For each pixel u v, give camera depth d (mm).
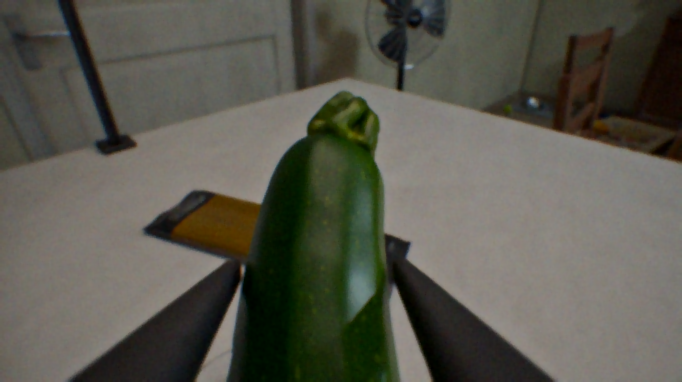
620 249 474
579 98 3447
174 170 672
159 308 401
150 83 1389
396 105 964
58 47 1161
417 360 345
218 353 354
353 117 107
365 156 100
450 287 422
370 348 76
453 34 2563
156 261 465
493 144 751
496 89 3386
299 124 858
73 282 436
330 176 92
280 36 1704
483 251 474
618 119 1971
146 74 1368
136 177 651
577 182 619
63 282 436
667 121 2717
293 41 1763
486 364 52
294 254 82
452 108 939
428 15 1610
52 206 575
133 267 456
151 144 771
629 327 373
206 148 751
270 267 83
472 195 588
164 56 1398
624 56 3101
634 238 492
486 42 2938
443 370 55
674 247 476
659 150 1679
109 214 555
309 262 81
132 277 442
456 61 2718
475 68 2961
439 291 76
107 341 367
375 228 92
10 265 462
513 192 594
